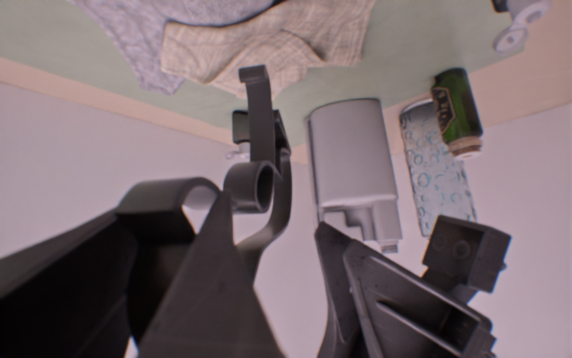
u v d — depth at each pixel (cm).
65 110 38.8
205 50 28.4
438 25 30.5
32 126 35.7
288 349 58.6
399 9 27.6
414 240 68.5
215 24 23.4
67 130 38.4
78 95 38.3
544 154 53.7
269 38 26.0
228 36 23.3
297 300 63.9
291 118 49.6
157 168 46.6
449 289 17.6
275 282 60.2
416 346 15.0
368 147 42.1
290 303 62.1
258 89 17.7
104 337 6.5
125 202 6.8
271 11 22.5
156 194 6.8
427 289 14.1
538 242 52.6
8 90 34.7
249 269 12.3
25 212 33.3
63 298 5.4
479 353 14.0
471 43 33.7
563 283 49.6
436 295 15.1
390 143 66.4
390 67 37.2
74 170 37.9
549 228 51.8
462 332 14.2
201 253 5.3
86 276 5.9
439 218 20.5
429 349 15.2
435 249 19.7
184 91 39.1
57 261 5.2
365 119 43.3
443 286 18.0
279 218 21.5
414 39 32.3
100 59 31.7
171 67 30.5
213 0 21.3
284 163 23.7
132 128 45.1
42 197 34.8
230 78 30.5
